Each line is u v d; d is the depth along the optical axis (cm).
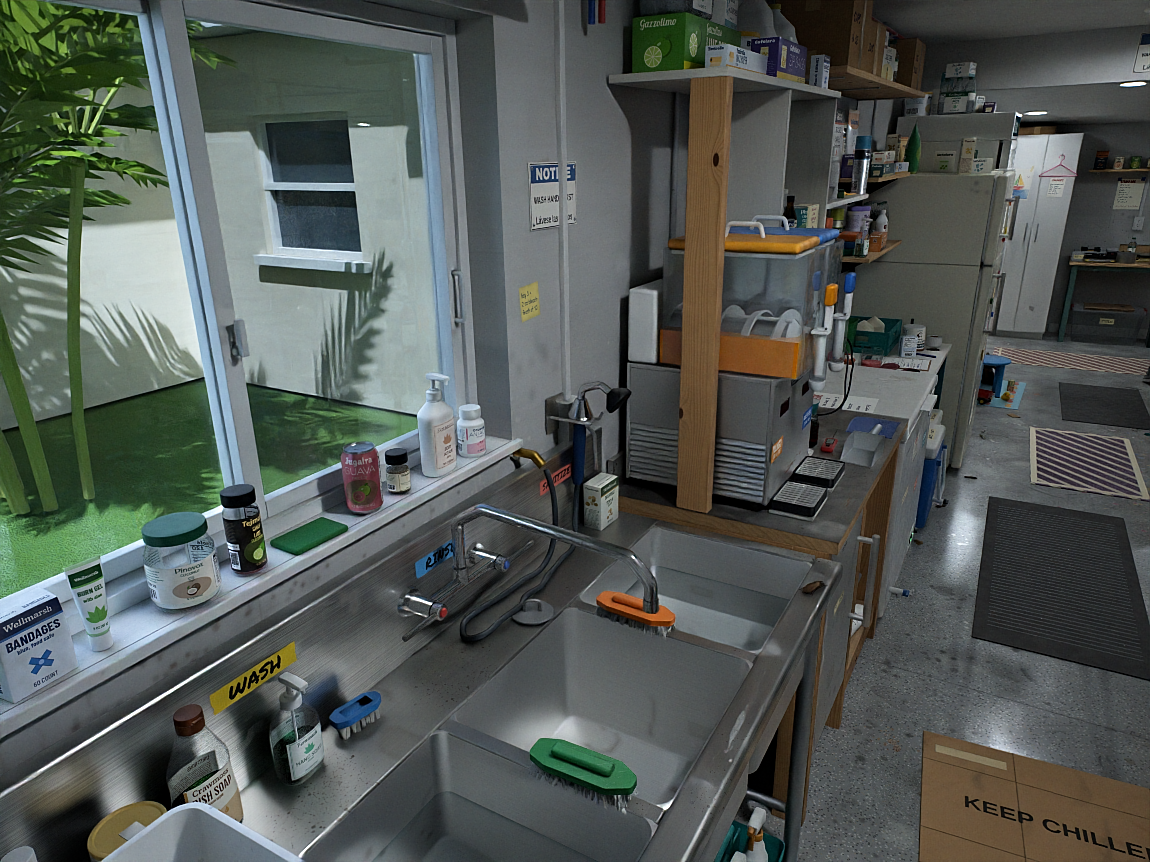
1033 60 504.4
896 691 278.9
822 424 275.9
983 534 390.6
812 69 253.1
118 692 104.6
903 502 314.8
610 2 184.4
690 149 182.5
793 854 206.1
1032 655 297.9
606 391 180.7
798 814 201.8
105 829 95.6
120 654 102.8
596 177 191.4
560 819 122.6
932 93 485.7
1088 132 748.5
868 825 224.3
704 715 156.7
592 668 168.2
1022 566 359.4
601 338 206.8
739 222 197.4
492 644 153.1
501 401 175.3
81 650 103.8
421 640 151.3
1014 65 510.0
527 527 137.6
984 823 224.2
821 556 196.2
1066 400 591.0
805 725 192.5
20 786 90.8
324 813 114.7
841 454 243.4
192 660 113.5
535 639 156.1
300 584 129.0
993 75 516.9
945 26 453.5
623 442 228.8
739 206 232.5
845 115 395.1
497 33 150.6
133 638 106.1
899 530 318.3
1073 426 538.0
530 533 180.8
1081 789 235.7
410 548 144.1
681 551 199.3
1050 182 732.5
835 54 265.6
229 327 121.3
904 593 315.6
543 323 180.9
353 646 135.0
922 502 386.5
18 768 92.8
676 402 210.0
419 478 156.8
